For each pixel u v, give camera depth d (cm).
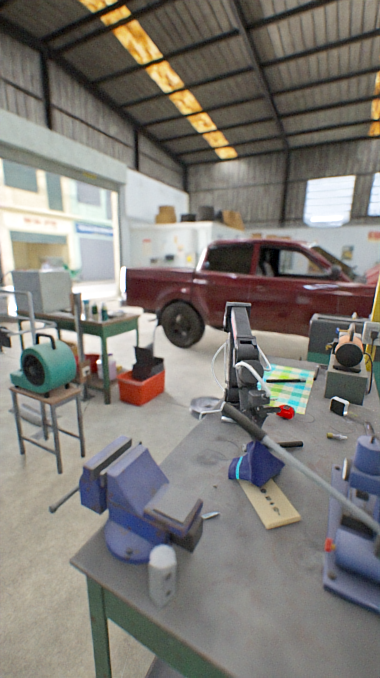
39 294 305.2
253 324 414.5
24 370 190.9
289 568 56.6
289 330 393.8
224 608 49.8
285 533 63.8
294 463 56.2
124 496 56.5
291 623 48.0
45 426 230.5
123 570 55.6
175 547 60.3
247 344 85.7
